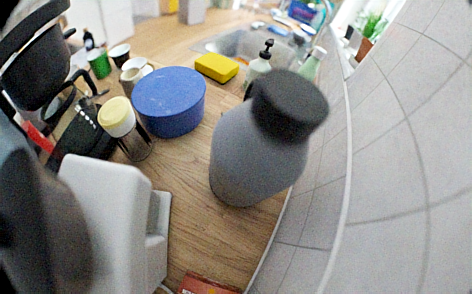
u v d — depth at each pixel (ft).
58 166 0.532
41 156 0.356
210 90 1.385
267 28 2.733
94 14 3.133
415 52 0.273
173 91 0.932
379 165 0.399
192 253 0.758
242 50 2.758
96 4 2.775
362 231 0.336
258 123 0.398
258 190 0.496
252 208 0.981
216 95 1.370
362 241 0.312
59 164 0.583
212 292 0.612
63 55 0.285
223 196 0.776
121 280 0.229
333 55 1.623
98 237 0.261
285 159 0.434
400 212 0.238
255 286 0.666
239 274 0.753
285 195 1.076
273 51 2.539
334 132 0.863
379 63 0.557
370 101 0.581
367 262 0.247
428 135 0.216
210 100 1.326
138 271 0.320
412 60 0.298
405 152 0.297
